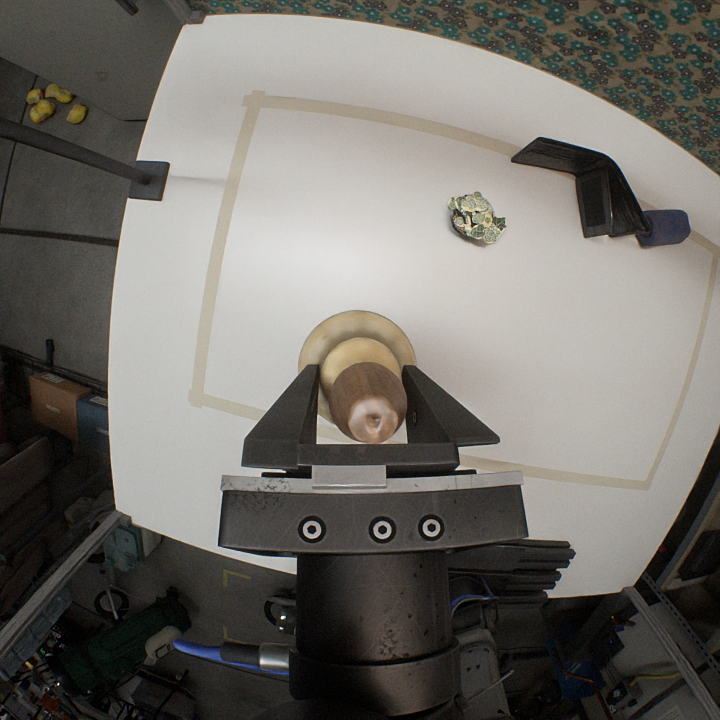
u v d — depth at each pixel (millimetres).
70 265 1333
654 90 310
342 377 109
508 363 490
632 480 530
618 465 523
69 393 1256
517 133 419
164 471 545
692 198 418
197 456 536
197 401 515
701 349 474
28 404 1500
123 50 607
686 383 488
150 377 509
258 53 401
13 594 582
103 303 1369
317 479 103
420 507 103
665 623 943
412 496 105
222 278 475
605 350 481
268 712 60
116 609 1525
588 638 1192
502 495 105
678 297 457
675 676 643
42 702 1133
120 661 1096
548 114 409
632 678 827
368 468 105
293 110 423
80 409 1269
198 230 461
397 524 100
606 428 508
